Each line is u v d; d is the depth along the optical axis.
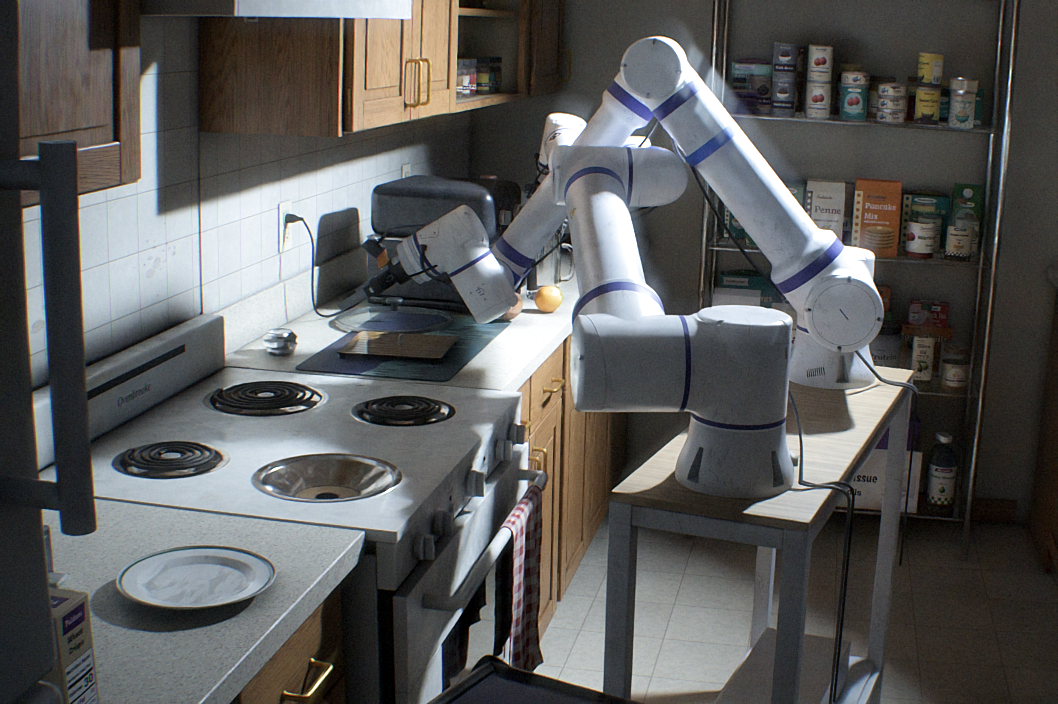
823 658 2.988
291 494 2.064
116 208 2.277
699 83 2.623
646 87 2.583
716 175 2.639
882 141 4.380
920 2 4.268
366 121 2.624
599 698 1.135
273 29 2.504
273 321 2.979
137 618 1.528
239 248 2.797
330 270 3.310
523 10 3.941
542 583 3.293
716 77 4.017
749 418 2.165
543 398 3.143
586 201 2.492
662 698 3.279
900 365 4.434
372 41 2.620
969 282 4.446
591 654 3.496
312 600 1.664
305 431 2.279
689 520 2.141
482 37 3.995
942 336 4.394
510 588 2.379
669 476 2.261
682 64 2.581
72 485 0.748
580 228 2.441
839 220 4.102
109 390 2.194
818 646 3.048
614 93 2.755
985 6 4.245
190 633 1.503
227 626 1.529
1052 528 4.050
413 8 2.848
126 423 2.258
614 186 2.547
